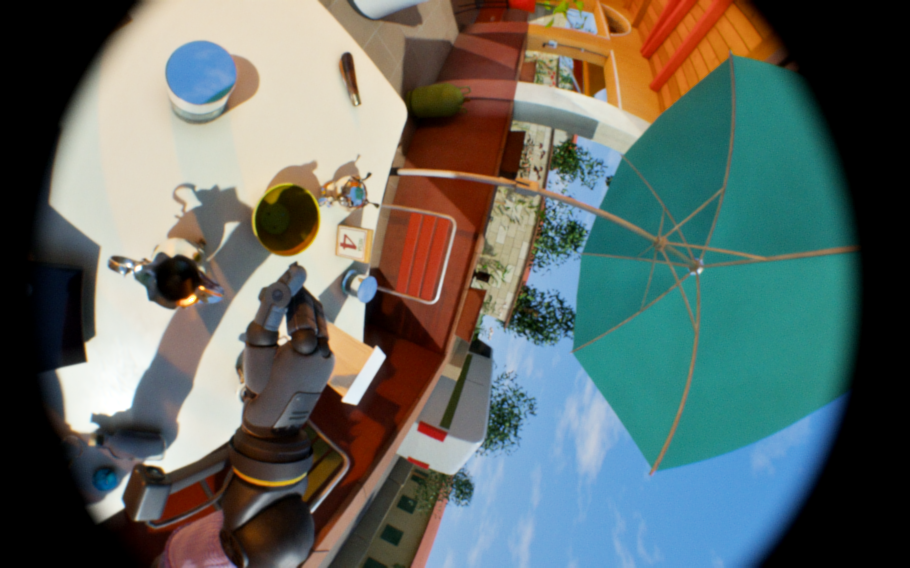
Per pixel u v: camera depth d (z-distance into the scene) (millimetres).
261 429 54
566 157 4643
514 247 3507
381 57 558
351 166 278
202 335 102
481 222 1265
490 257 3694
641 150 602
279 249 177
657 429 287
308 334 88
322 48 87
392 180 1339
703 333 283
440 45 834
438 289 857
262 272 187
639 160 667
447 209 1328
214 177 80
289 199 180
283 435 68
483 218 1237
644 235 539
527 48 858
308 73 103
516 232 3439
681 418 220
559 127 1057
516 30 674
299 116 138
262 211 157
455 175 811
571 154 4431
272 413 62
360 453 524
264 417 57
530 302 5368
